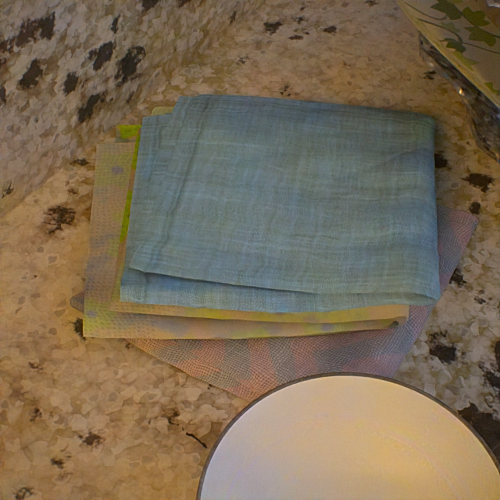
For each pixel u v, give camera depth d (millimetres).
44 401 339
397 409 308
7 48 347
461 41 430
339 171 395
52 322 361
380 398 308
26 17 347
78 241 386
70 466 323
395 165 395
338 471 314
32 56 360
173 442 329
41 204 399
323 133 413
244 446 301
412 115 425
